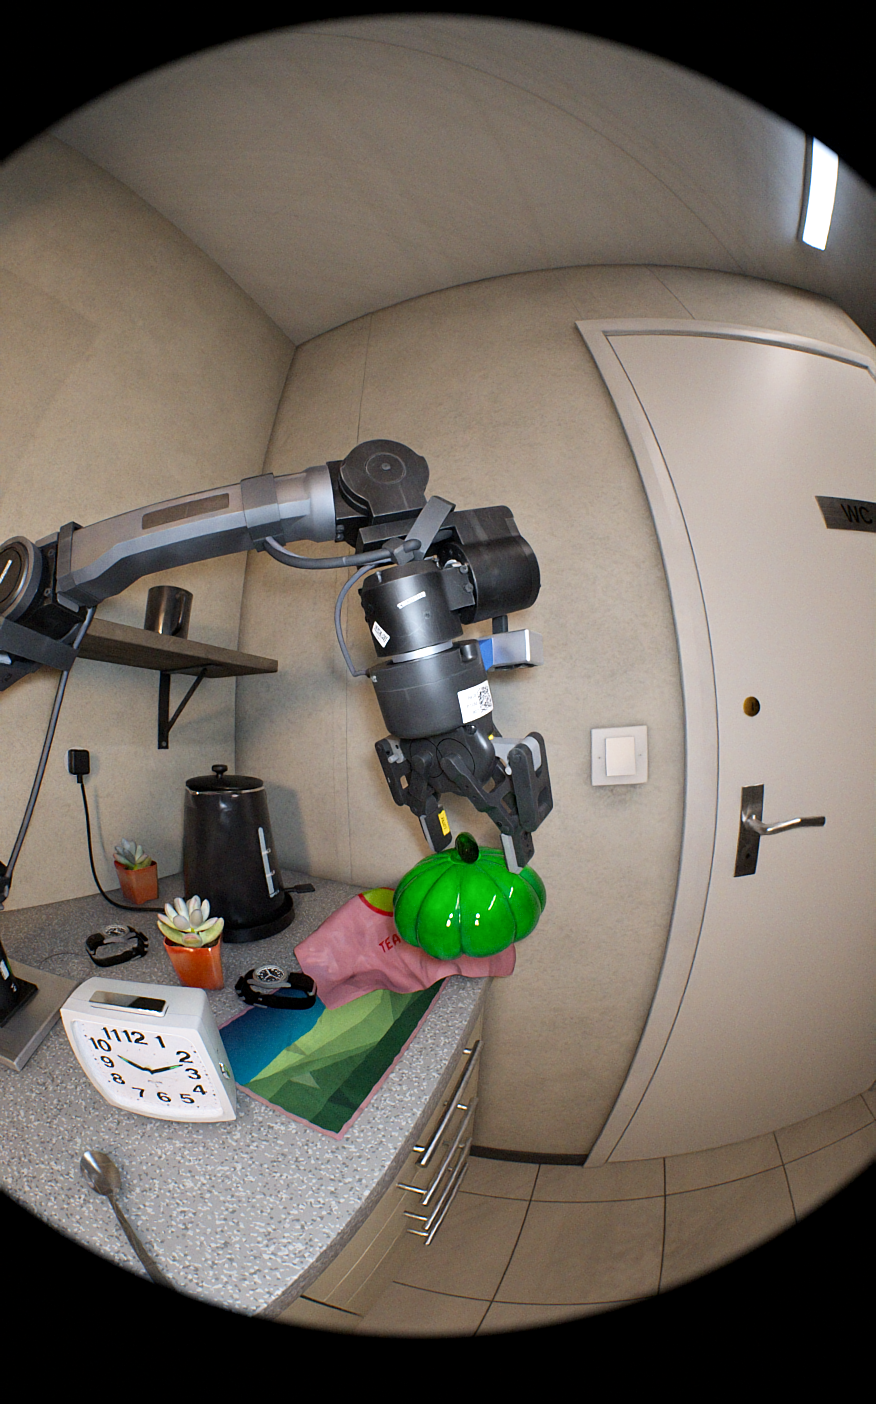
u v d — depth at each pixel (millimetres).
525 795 213
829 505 374
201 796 415
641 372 535
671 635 493
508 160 283
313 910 510
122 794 504
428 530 218
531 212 450
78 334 306
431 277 719
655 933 434
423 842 596
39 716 377
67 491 400
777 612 424
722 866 413
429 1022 263
